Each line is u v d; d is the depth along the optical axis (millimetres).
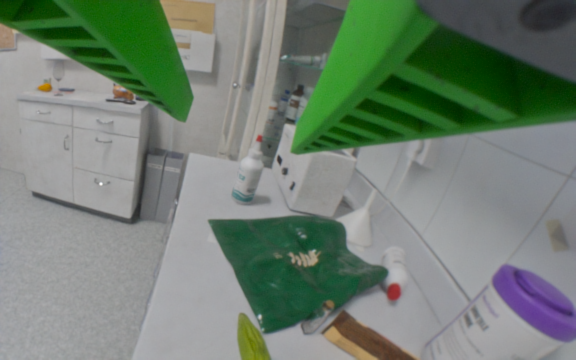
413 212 342
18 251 1490
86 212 1946
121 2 53
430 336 158
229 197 588
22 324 1031
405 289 262
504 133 119
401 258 279
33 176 1918
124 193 1687
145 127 1628
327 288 296
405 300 241
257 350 210
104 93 1792
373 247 388
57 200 2022
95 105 1495
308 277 326
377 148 529
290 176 565
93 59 72
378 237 417
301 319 260
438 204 267
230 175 701
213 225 475
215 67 1492
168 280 356
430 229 276
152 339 265
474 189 177
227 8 1323
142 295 1265
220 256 404
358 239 400
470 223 174
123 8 55
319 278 327
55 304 1169
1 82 2093
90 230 1753
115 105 1453
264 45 645
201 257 403
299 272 335
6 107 2176
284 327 257
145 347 254
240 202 558
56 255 1499
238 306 307
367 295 280
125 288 1306
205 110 1620
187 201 565
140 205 2075
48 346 945
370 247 390
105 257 1521
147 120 1647
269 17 607
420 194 329
